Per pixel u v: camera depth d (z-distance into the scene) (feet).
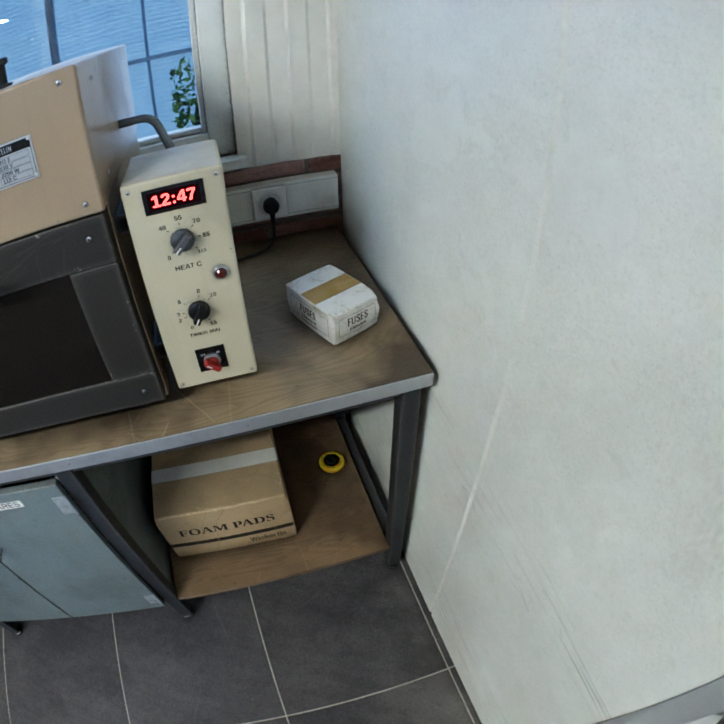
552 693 2.164
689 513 1.187
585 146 1.320
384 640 4.279
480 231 2.124
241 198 3.772
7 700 3.207
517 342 2.080
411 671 4.007
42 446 2.463
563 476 1.887
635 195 1.186
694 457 1.156
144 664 3.927
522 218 1.784
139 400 2.490
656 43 0.883
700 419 1.120
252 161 3.729
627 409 1.438
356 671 4.025
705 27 0.710
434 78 2.086
